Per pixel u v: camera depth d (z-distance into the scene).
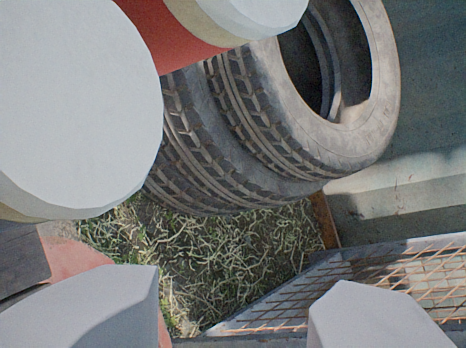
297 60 1.842
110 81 0.177
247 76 1.346
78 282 0.156
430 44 1.787
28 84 0.161
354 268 2.099
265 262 1.904
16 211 0.166
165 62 0.246
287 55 1.831
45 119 0.163
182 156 1.461
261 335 1.457
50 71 0.166
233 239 1.836
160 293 1.647
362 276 2.077
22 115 0.159
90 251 0.988
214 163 1.447
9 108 0.157
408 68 1.818
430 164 1.865
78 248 0.975
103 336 0.136
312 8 1.658
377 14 1.635
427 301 1.947
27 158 0.158
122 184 0.175
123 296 0.148
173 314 1.663
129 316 0.143
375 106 1.585
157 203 1.657
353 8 1.696
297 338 1.380
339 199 2.030
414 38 1.821
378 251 1.890
